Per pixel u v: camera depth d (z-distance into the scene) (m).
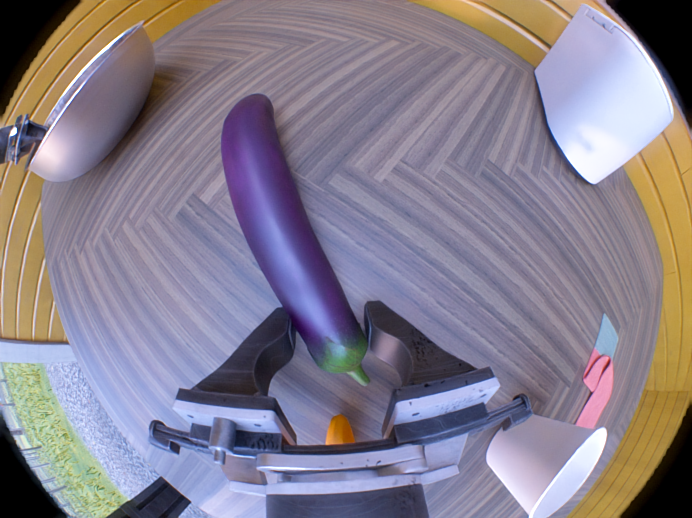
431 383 0.079
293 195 0.136
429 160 0.179
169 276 0.160
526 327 0.157
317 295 0.125
